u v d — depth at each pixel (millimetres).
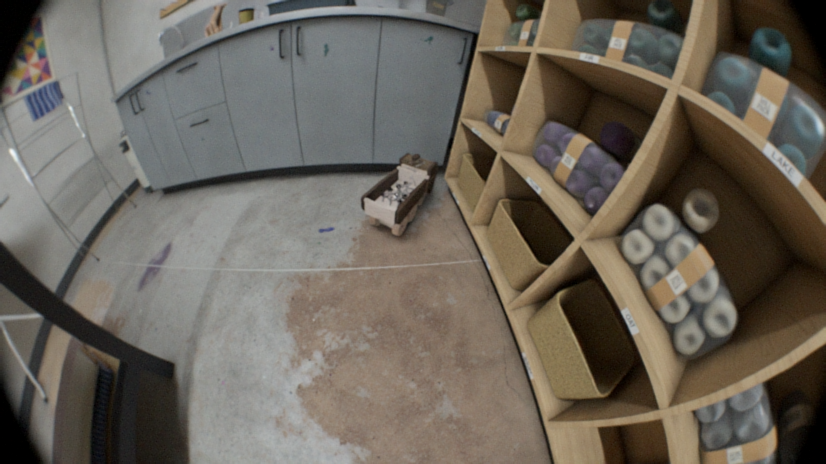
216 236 668
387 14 496
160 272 445
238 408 288
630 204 264
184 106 464
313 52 570
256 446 231
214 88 496
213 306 466
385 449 322
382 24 543
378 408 403
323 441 306
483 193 716
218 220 733
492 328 611
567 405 349
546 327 447
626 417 139
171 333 326
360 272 697
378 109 845
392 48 635
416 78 759
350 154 995
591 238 324
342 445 310
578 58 236
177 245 567
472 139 933
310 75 645
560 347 388
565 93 430
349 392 420
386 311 612
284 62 560
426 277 725
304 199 929
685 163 190
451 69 741
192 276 505
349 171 1152
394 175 869
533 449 315
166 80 304
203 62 373
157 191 781
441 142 1038
